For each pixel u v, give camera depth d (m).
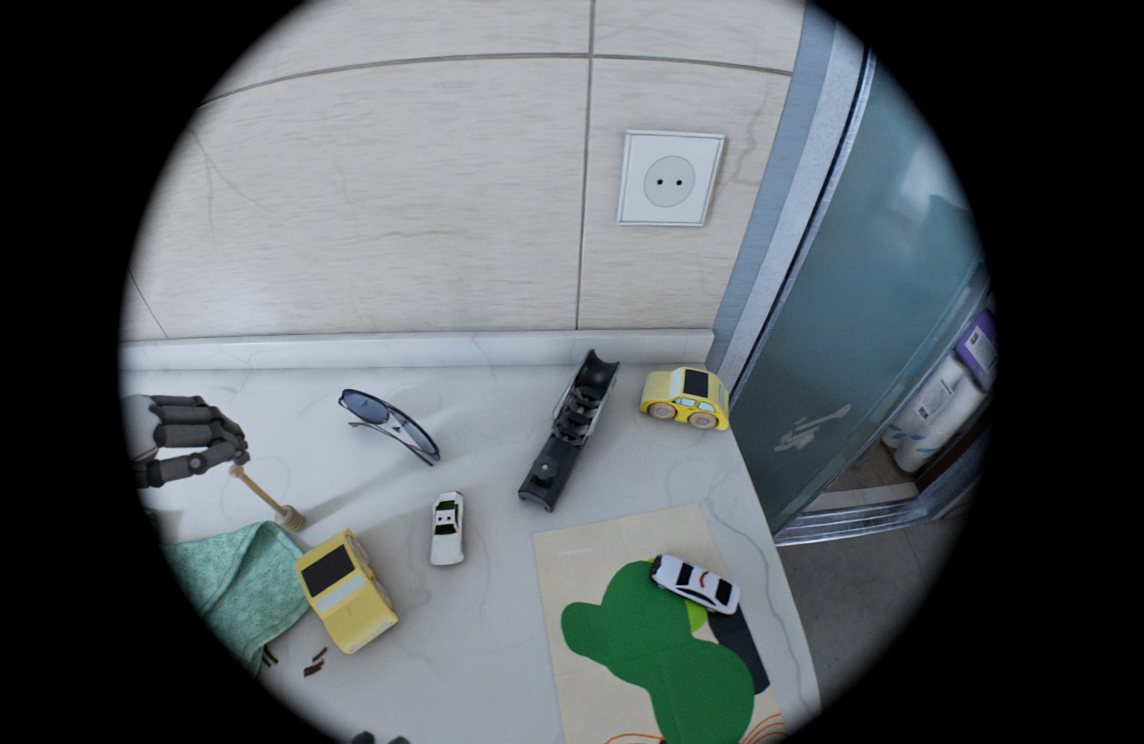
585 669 0.278
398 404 0.468
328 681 0.261
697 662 0.280
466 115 0.322
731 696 0.260
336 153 0.336
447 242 0.408
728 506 0.378
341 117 0.315
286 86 0.290
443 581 0.326
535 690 0.268
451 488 0.390
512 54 0.291
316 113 0.310
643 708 0.258
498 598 0.317
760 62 0.292
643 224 0.392
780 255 0.426
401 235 0.400
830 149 0.341
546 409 0.465
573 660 0.283
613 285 0.453
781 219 0.395
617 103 0.319
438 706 0.257
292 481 0.389
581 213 0.390
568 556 0.343
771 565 0.334
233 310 0.456
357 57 0.282
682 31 0.278
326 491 0.383
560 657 0.284
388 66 0.290
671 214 0.383
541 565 0.337
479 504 0.379
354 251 0.410
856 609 0.996
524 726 0.250
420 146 0.338
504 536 0.356
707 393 0.419
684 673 0.274
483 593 0.320
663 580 0.313
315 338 0.480
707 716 0.251
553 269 0.435
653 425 0.450
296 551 0.331
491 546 0.349
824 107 0.313
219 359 0.492
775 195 0.378
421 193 0.369
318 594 0.268
